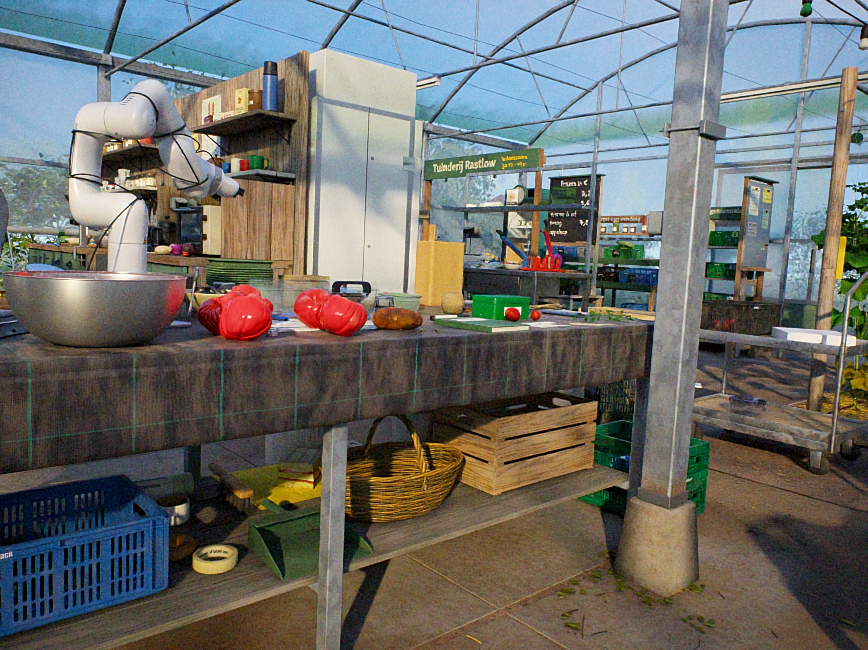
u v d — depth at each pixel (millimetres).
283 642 1661
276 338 1411
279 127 3676
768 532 2510
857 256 4072
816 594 2045
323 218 3676
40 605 1294
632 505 2082
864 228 4575
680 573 2026
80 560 1278
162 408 1156
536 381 1804
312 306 1539
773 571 2188
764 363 7067
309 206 3668
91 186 1491
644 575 2038
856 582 2137
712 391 5313
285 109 3621
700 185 1935
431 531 1764
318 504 1743
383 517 1794
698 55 1904
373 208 3885
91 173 1493
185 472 1934
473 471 2117
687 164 1939
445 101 8641
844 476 3248
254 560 1553
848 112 3816
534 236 7413
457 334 1636
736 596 2009
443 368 1577
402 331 1645
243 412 1256
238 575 1480
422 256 2504
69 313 1095
